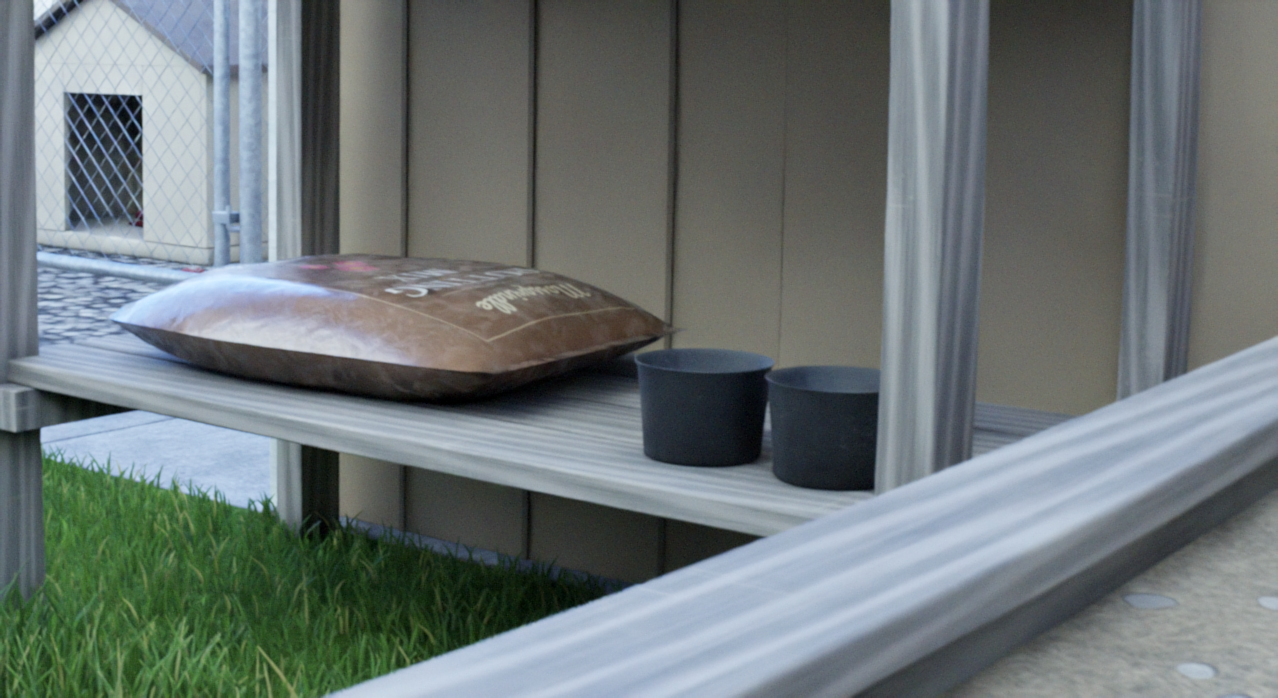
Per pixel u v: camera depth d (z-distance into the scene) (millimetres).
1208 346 1819
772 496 1543
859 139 2061
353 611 2209
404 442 1758
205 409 1931
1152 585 812
